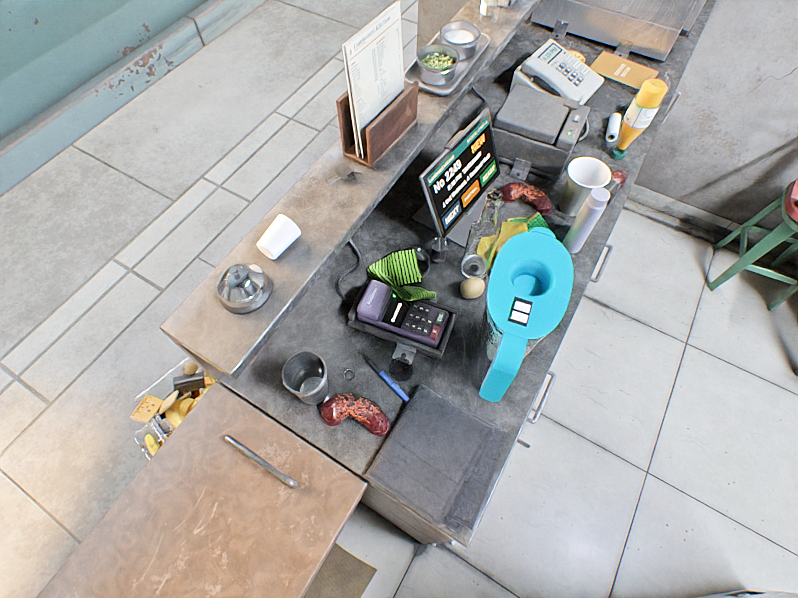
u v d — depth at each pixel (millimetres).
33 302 1994
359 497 737
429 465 743
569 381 1781
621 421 1700
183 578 682
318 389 737
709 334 1875
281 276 715
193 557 695
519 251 636
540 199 1019
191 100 2680
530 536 1512
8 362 1852
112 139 2518
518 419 795
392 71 784
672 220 2179
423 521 764
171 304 1980
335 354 862
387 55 751
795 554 1478
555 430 1686
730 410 1715
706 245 2102
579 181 1013
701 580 1444
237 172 2378
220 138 2511
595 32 1325
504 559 1480
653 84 944
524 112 1016
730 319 1908
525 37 1378
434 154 1129
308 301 921
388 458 744
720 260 2059
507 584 1445
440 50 956
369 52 708
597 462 1627
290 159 2421
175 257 2107
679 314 1923
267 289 691
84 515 1562
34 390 1794
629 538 1505
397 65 789
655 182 2105
